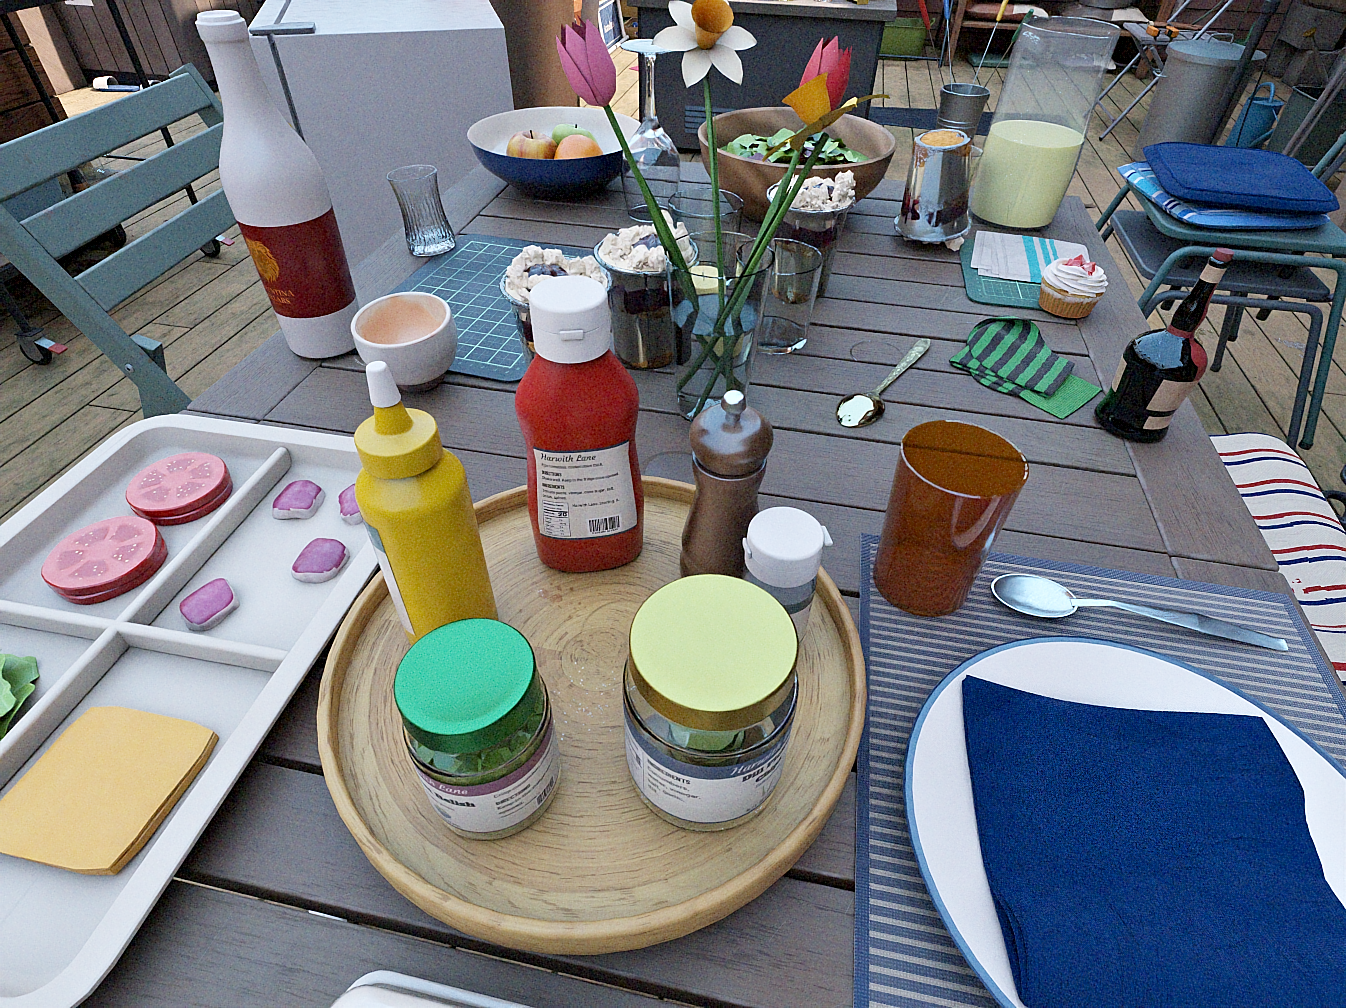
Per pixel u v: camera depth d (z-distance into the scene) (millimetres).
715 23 553
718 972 349
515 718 311
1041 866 377
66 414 1892
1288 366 2176
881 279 891
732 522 440
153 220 2805
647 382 717
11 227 830
